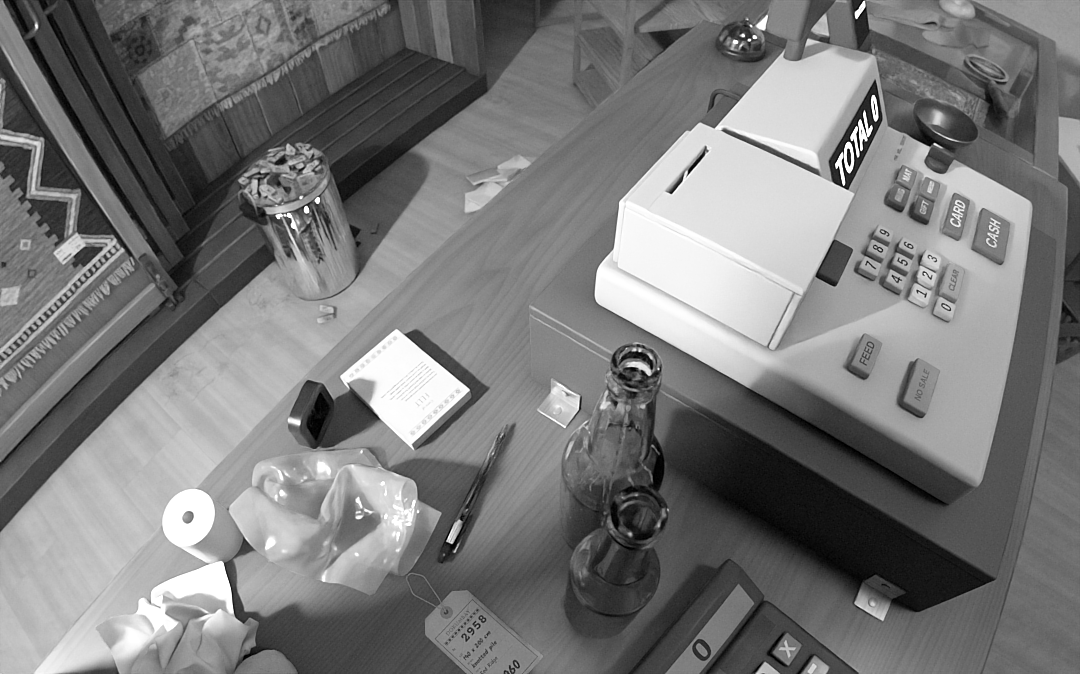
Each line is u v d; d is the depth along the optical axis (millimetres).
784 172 414
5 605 1251
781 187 405
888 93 876
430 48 2359
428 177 2092
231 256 1791
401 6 2268
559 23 2707
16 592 1274
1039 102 901
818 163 433
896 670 425
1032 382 443
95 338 1510
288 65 2009
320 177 1522
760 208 393
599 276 461
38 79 1045
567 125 2245
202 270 1754
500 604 473
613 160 766
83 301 1431
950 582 392
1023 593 1245
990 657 1168
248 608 467
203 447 1528
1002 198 507
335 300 1796
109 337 1547
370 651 451
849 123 474
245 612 465
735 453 458
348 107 2209
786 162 421
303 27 1946
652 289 444
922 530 380
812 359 408
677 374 456
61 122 1145
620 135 796
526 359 602
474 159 2141
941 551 375
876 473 406
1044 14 1678
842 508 418
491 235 695
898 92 880
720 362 442
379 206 2017
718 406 440
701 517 510
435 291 651
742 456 455
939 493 382
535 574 486
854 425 394
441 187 2061
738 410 438
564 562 491
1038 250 529
